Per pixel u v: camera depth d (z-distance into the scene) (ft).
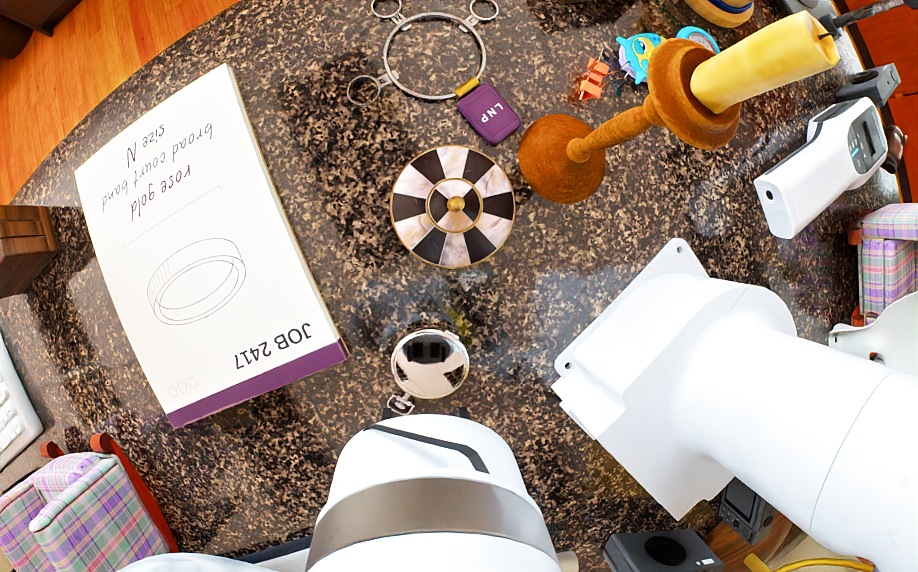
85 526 0.516
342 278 0.779
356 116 0.734
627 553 0.847
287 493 0.838
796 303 0.891
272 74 0.703
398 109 0.739
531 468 0.877
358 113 0.733
